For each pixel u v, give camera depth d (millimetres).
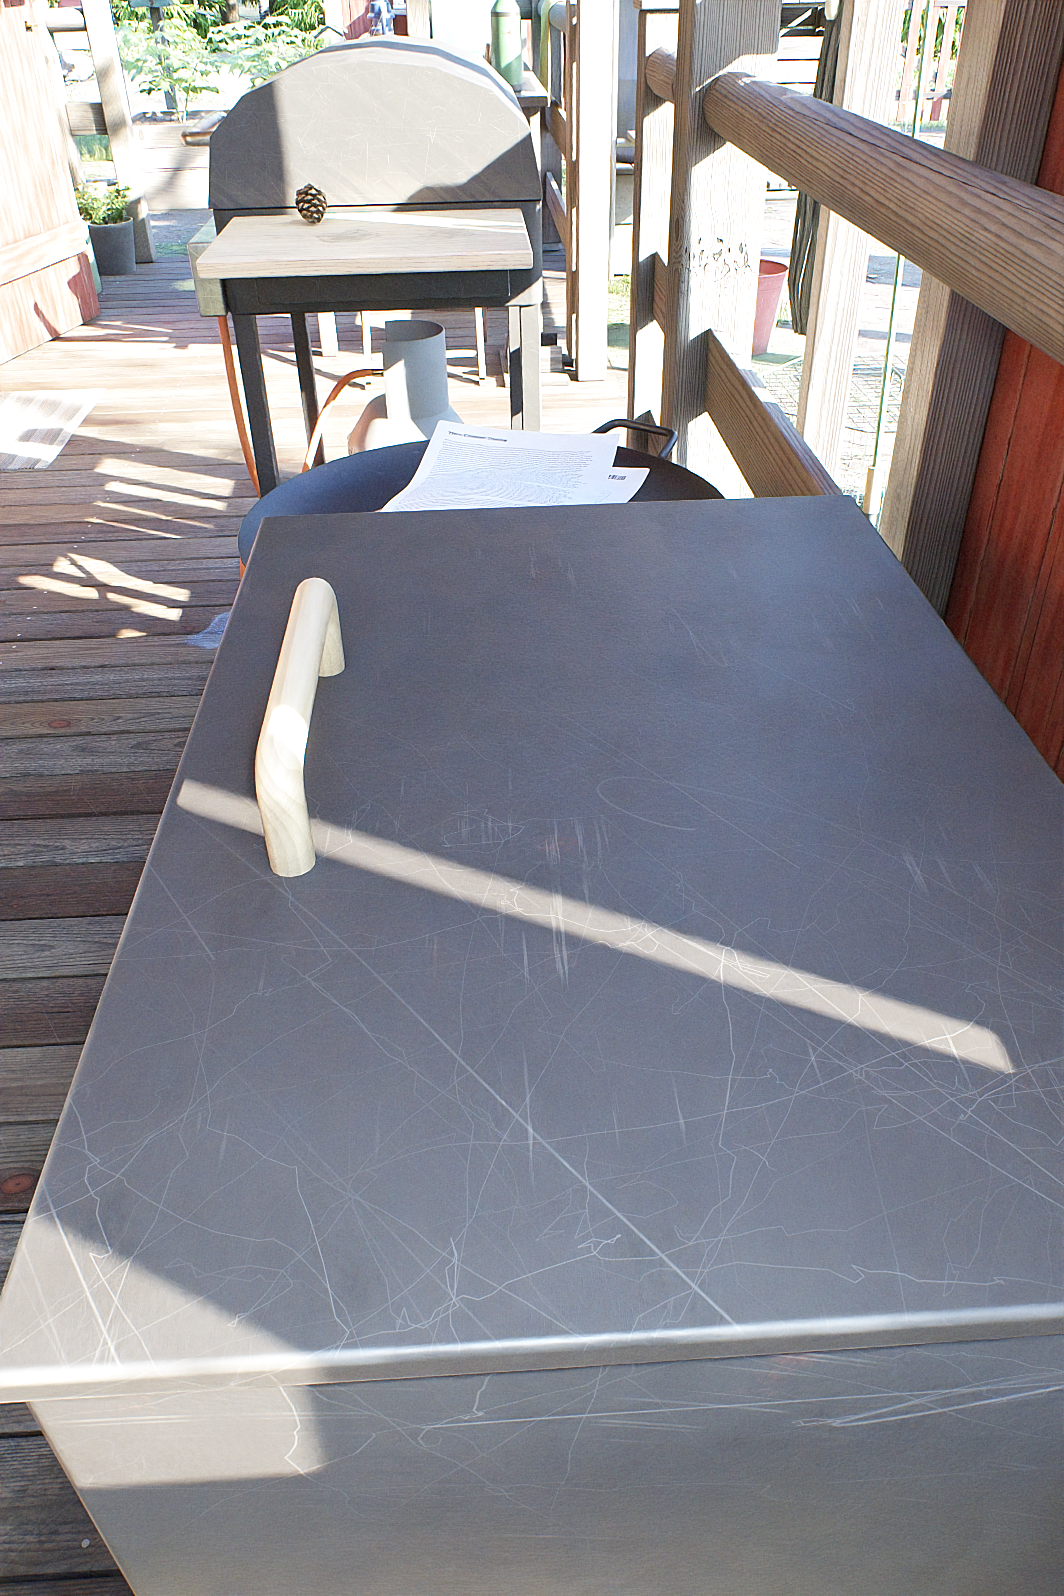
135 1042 352
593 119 3255
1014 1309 279
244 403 3566
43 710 2118
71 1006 1515
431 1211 303
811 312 1866
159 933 392
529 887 408
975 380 1282
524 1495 328
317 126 1573
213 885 412
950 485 1353
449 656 543
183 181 6328
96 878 1727
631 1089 335
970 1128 322
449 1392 291
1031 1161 313
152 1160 318
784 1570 370
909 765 465
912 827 432
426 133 1586
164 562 2631
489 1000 364
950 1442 324
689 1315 279
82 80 13744
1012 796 447
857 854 420
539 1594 370
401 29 7031
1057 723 1185
